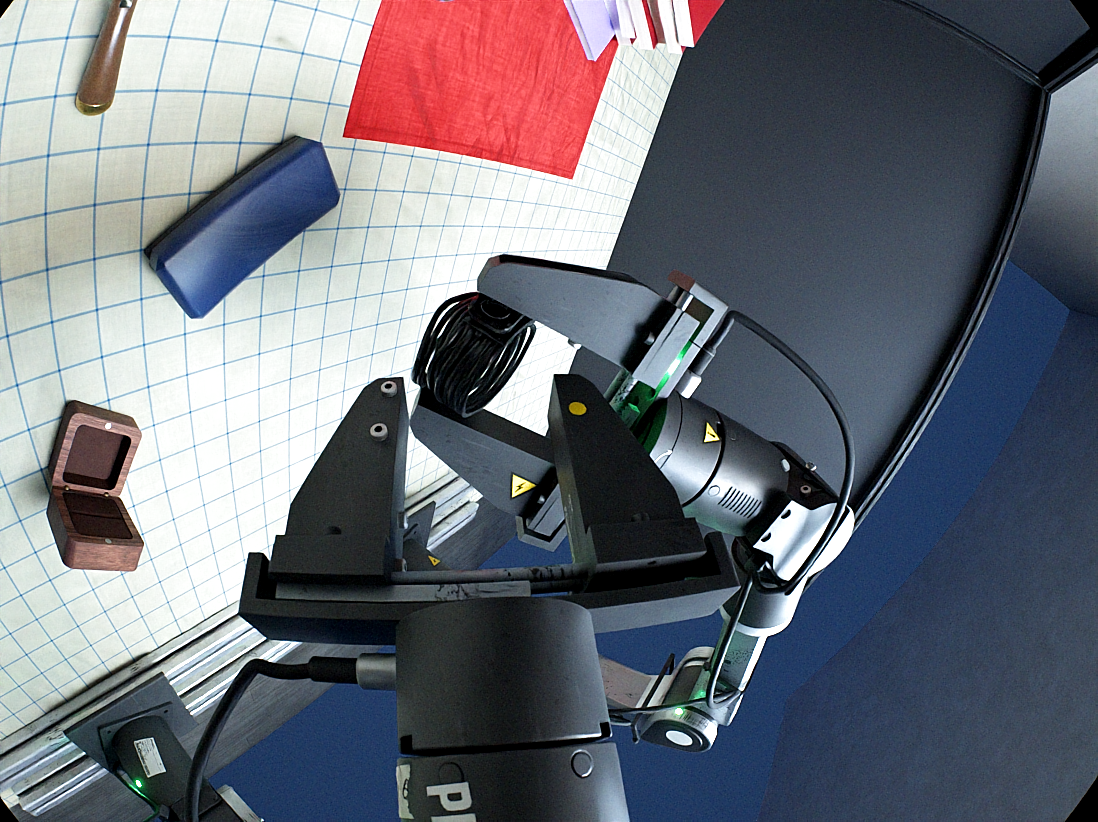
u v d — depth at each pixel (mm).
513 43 352
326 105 254
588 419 176
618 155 636
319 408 401
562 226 611
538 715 93
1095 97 306
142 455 255
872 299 605
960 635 1578
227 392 304
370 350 424
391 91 289
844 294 626
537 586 146
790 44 534
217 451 317
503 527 3600
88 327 187
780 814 1958
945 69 416
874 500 662
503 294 183
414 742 92
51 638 203
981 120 415
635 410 214
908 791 1187
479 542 3292
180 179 199
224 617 378
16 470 164
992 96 387
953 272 522
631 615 136
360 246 351
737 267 701
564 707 96
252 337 304
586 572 140
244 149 225
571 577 140
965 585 1766
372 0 227
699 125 656
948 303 539
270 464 376
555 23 375
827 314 649
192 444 293
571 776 84
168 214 204
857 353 640
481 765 83
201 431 296
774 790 2241
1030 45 266
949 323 546
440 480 669
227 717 102
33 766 151
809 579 759
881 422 645
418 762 88
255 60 194
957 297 528
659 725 369
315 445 418
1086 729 501
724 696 317
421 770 86
